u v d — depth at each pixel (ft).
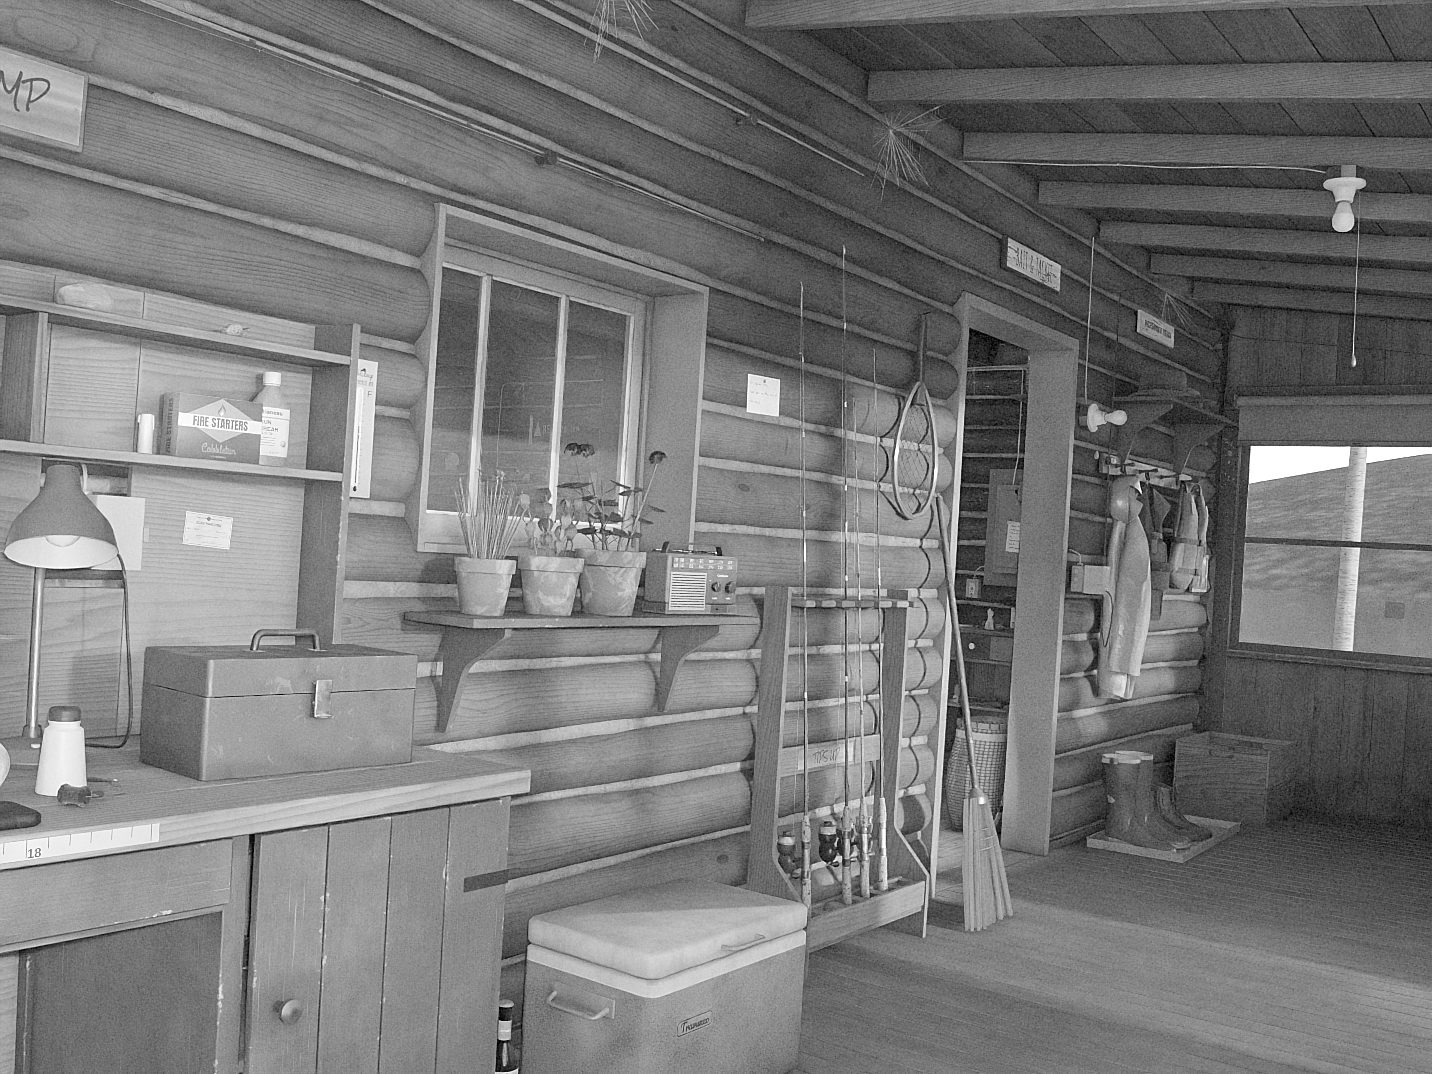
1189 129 13.115
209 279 7.560
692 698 11.334
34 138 6.577
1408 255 15.753
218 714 6.051
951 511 14.919
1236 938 13.928
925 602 14.665
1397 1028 11.259
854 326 13.331
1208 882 16.461
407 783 6.300
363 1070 6.184
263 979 5.726
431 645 8.978
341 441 7.754
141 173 7.239
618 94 10.292
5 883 4.810
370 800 6.076
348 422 7.742
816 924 11.737
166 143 7.249
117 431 6.981
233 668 6.098
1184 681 22.024
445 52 8.830
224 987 5.646
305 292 8.050
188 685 6.109
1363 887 16.590
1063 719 18.138
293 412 7.857
